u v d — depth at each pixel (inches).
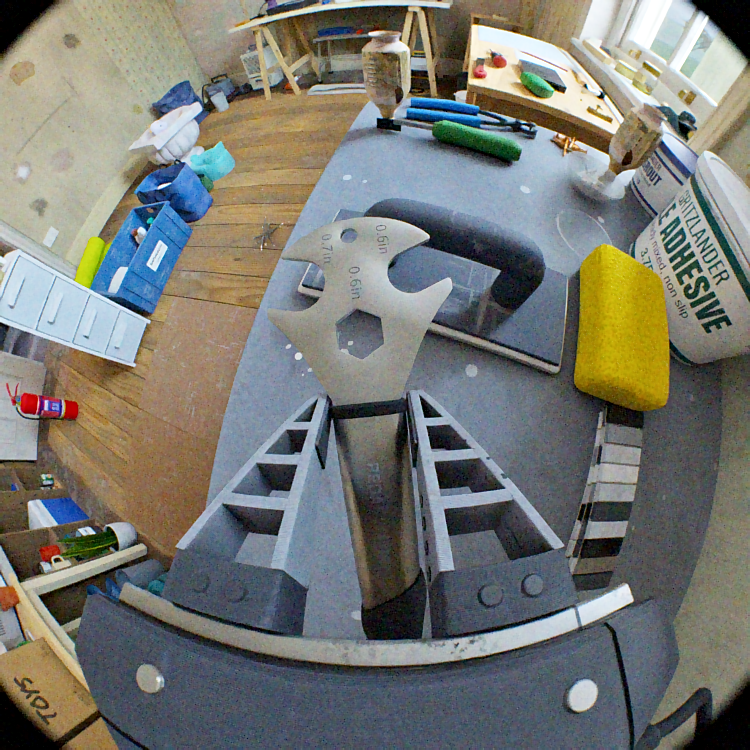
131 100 42.00
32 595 9.97
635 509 6.72
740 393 6.06
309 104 59.00
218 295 45.19
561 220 9.38
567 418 7.79
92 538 27.81
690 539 5.77
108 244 54.56
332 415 3.48
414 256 8.63
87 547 24.79
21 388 38.76
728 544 4.30
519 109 14.18
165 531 36.75
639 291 6.42
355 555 3.43
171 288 47.04
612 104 12.07
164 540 36.38
